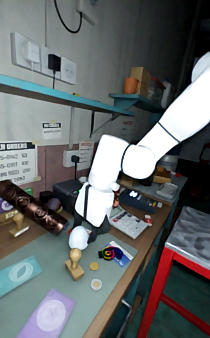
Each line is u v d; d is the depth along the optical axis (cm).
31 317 29.4
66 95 43.6
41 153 68.0
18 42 47.3
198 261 44.9
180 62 195.7
